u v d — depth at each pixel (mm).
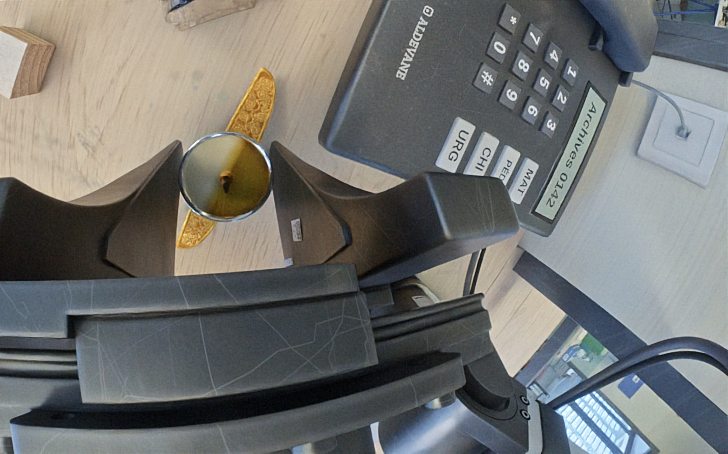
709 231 140
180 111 123
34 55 68
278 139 151
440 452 121
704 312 131
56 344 106
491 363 148
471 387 128
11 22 62
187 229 136
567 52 141
